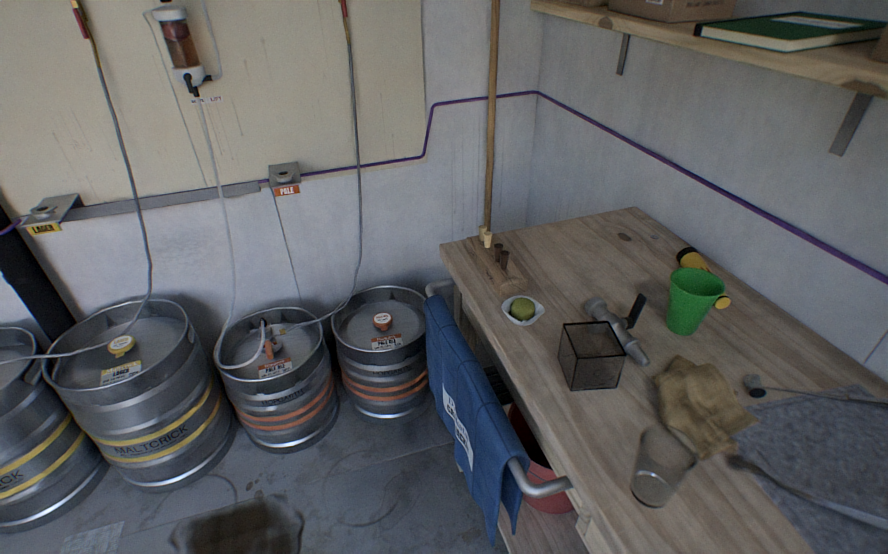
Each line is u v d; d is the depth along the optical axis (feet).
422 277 6.340
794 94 2.611
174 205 4.858
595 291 3.135
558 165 5.191
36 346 4.616
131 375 4.455
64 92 3.994
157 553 4.670
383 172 5.321
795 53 1.929
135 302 5.141
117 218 4.767
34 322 5.131
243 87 4.364
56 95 3.989
